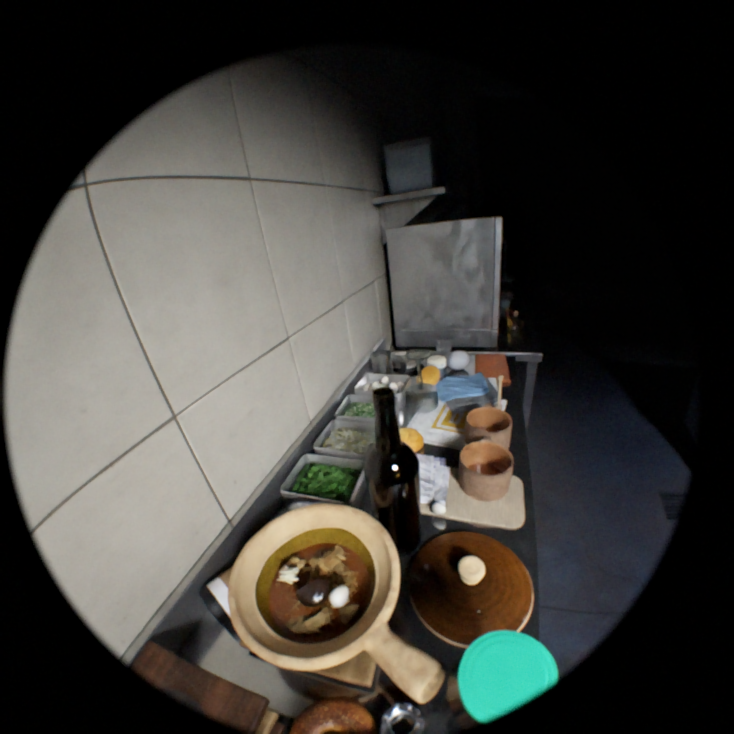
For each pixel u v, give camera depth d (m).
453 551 0.454
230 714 0.256
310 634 0.354
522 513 0.507
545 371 2.635
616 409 2.013
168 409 0.404
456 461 0.651
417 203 1.064
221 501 0.502
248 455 0.559
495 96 2.417
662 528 1.182
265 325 0.581
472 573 0.393
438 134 2.432
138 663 0.301
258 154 0.516
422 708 0.299
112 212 0.306
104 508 0.325
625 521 1.289
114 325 0.328
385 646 0.289
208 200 0.432
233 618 0.335
